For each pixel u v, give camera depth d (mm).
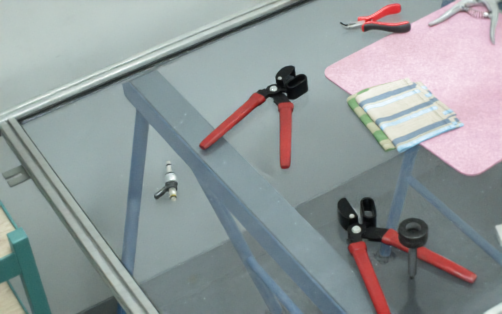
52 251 2265
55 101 1855
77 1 1975
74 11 1983
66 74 2048
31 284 1524
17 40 1949
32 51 1979
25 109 1835
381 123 1714
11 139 1775
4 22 1913
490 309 1405
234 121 1755
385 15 1974
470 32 1911
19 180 1739
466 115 1732
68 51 2023
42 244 2239
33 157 1747
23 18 1931
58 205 1639
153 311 1457
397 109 1745
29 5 1923
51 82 2039
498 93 1769
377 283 1456
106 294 2420
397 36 1919
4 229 1533
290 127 1734
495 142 1675
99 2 2003
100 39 2049
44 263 2270
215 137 1731
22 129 1793
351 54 1888
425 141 1692
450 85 1797
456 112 1740
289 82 1804
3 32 1923
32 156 1749
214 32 1966
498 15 1929
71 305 2378
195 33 1967
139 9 2061
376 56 1877
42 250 2248
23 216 2173
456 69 1829
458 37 1901
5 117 1823
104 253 1552
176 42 1958
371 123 1728
